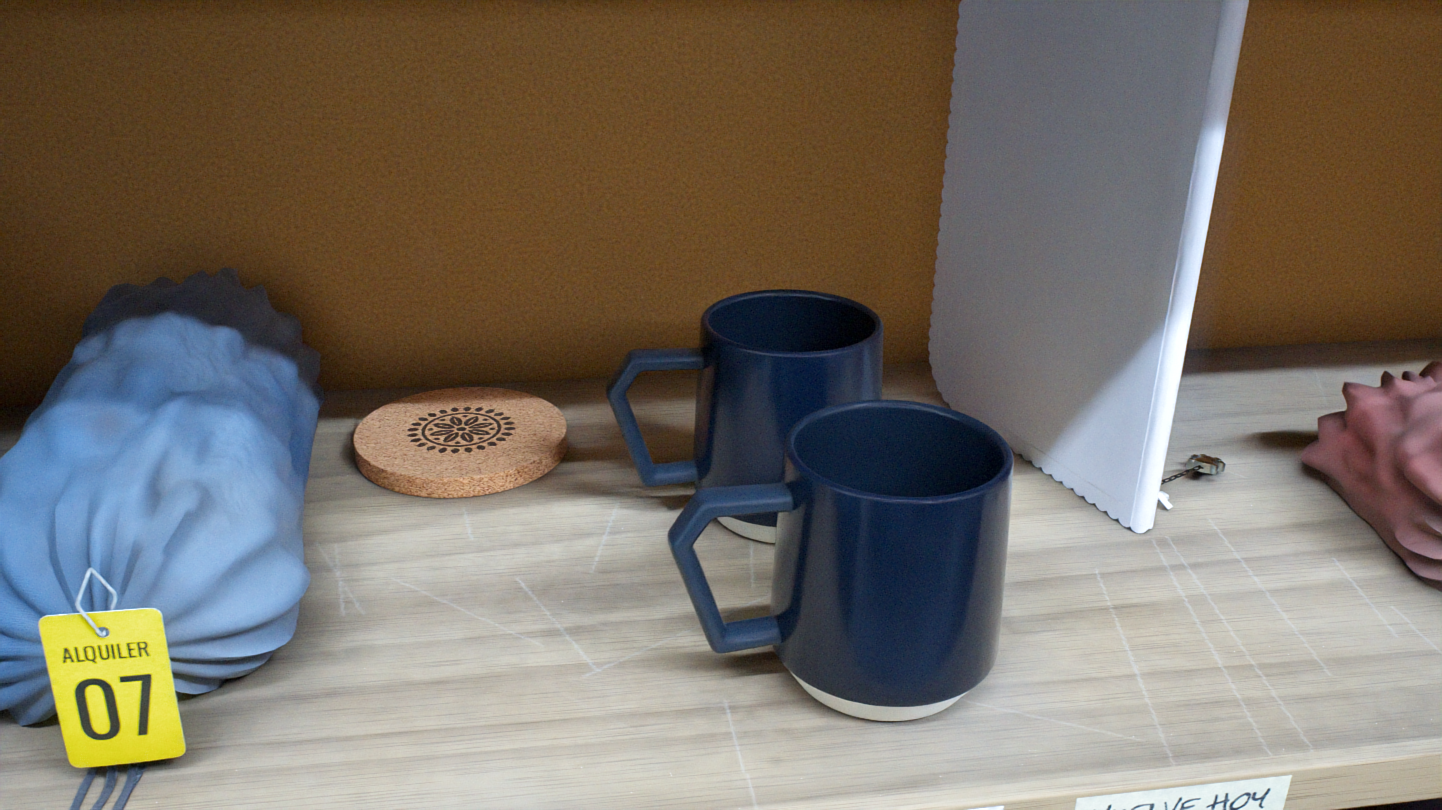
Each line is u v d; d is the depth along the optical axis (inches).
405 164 24.91
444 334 26.50
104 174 24.08
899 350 28.36
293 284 25.55
